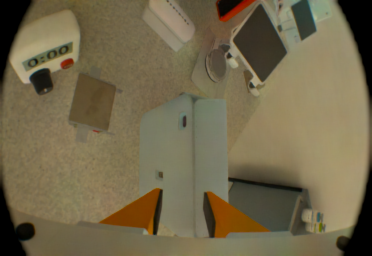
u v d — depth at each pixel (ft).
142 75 0.835
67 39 0.469
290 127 2.661
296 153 2.810
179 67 0.976
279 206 2.930
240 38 0.789
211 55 1.061
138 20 0.835
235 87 1.287
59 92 0.617
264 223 2.882
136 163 0.793
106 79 0.730
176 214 0.511
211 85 1.109
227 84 1.231
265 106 2.801
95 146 0.690
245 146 3.601
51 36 0.432
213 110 0.499
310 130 2.438
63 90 0.626
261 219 2.975
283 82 2.389
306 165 2.775
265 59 0.866
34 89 0.562
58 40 0.449
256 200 3.341
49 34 0.426
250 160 3.710
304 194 2.749
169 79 0.930
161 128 0.613
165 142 0.584
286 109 2.562
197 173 0.449
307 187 2.973
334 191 2.585
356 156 2.057
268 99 2.699
